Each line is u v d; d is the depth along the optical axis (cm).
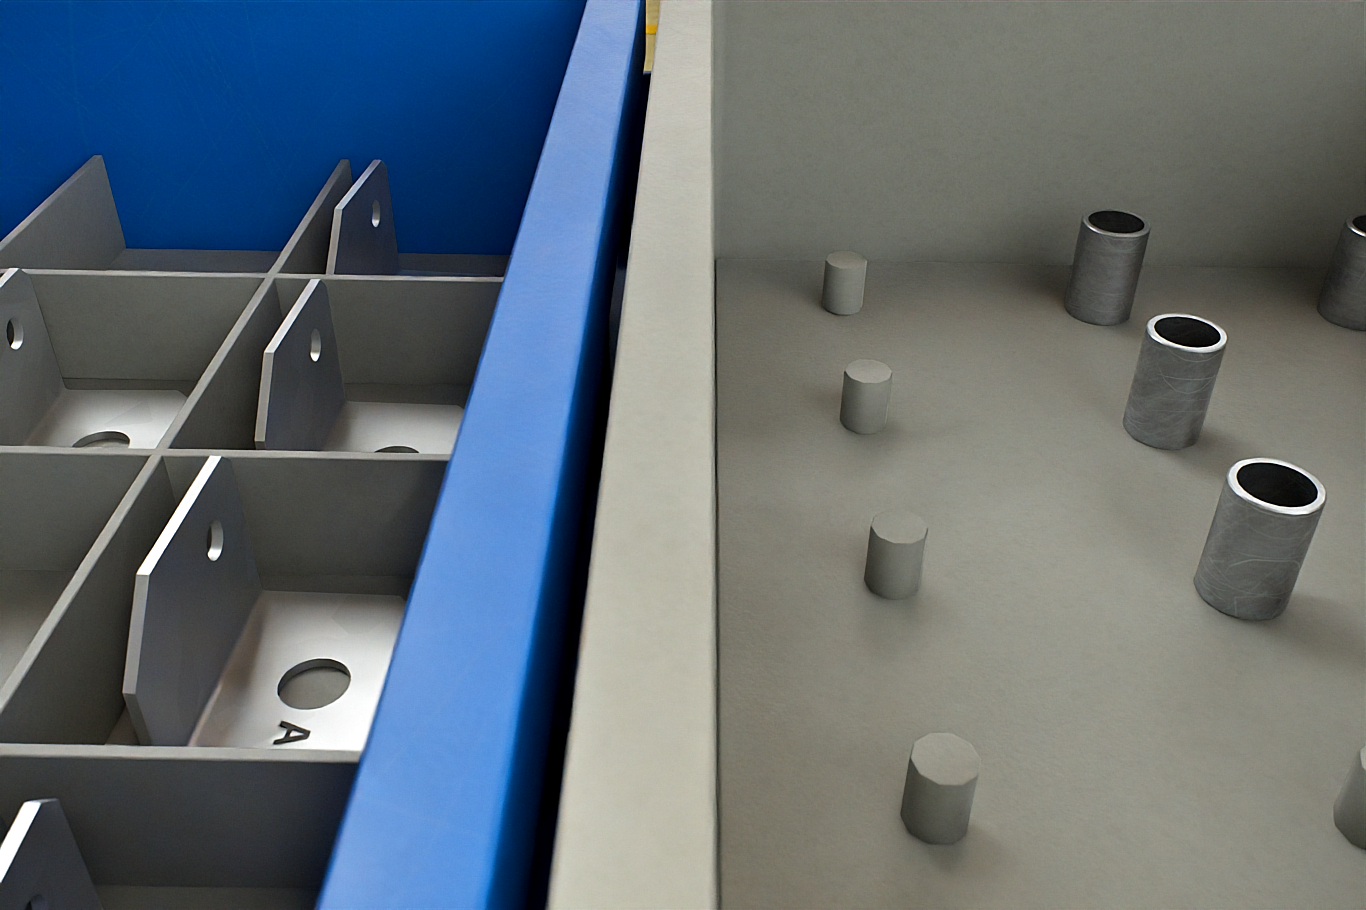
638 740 13.5
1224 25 41.5
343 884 12.0
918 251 46.3
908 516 30.6
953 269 45.7
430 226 46.0
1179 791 25.9
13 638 29.2
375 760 13.2
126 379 38.7
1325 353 41.0
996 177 44.6
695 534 16.5
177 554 25.6
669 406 19.0
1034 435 36.8
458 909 11.8
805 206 45.4
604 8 36.7
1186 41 41.8
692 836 12.5
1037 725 27.4
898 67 42.5
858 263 41.9
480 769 13.2
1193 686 28.4
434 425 36.4
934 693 28.2
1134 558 32.2
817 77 42.7
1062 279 45.1
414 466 29.3
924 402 38.2
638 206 25.1
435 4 41.5
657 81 31.4
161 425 36.2
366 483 29.6
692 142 28.0
